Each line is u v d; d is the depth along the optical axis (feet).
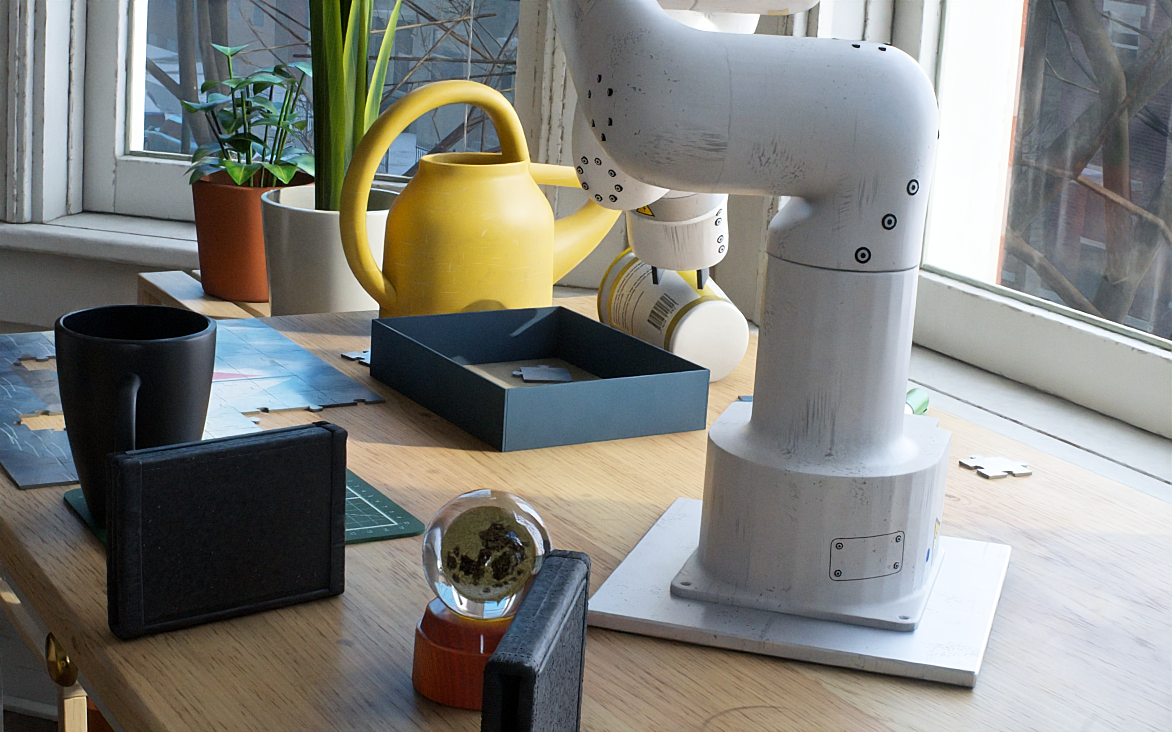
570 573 2.610
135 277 7.610
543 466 4.056
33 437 3.964
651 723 2.857
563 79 7.010
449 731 2.782
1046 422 5.774
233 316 6.277
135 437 3.391
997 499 4.033
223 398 4.353
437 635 2.868
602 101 3.134
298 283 5.815
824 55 3.133
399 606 3.240
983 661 3.165
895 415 3.282
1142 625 3.361
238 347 4.806
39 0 7.530
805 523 3.200
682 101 3.053
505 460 4.078
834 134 3.107
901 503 3.226
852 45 3.171
